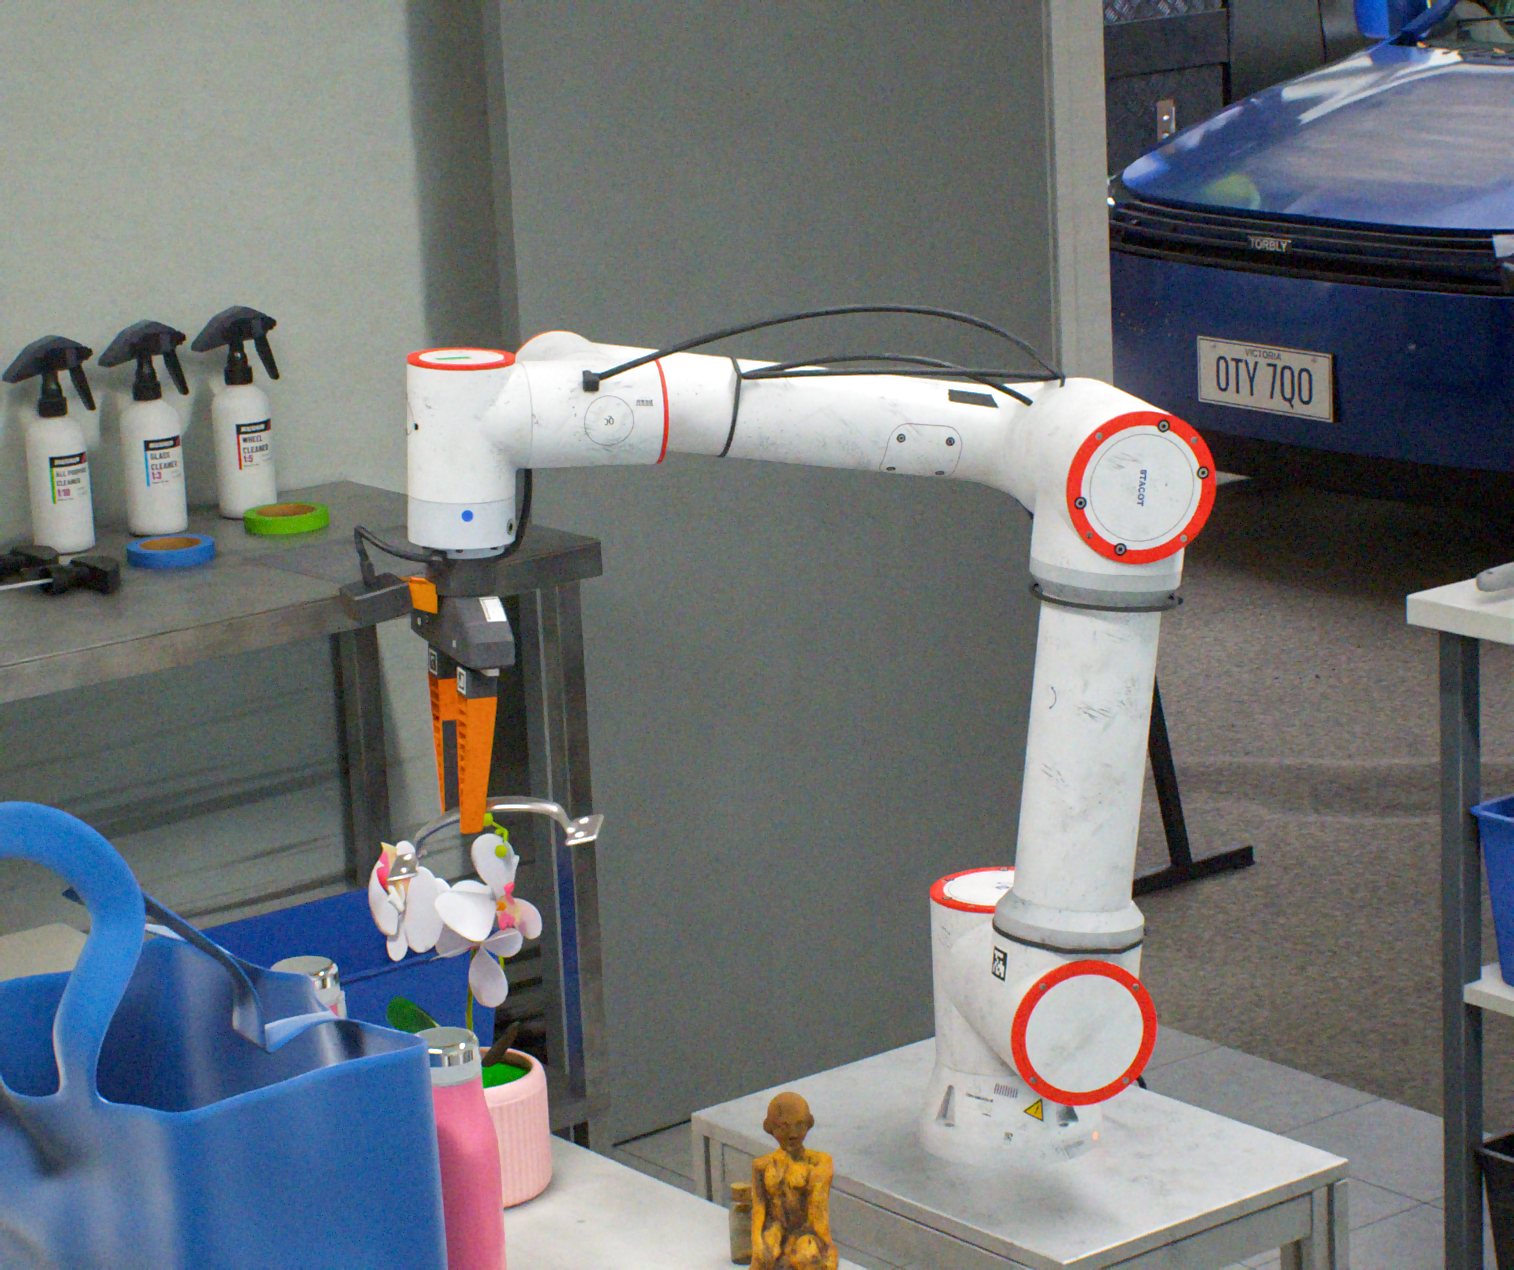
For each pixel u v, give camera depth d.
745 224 5.439
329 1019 2.976
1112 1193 3.290
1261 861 6.657
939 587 5.758
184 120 5.198
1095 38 5.846
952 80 5.632
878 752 5.731
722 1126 3.483
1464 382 7.985
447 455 3.047
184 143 5.203
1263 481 9.519
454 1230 3.048
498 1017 5.715
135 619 4.697
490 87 5.184
